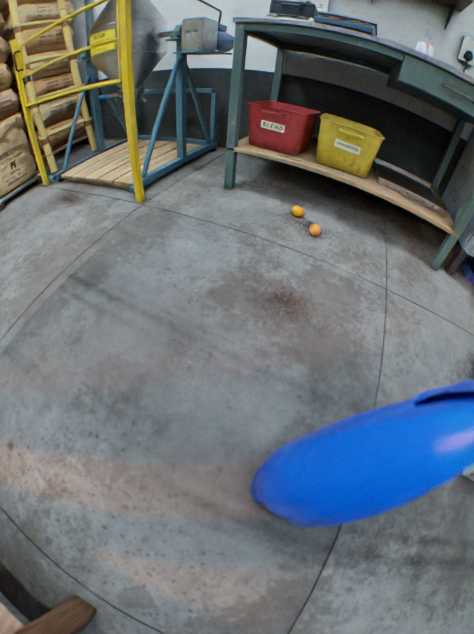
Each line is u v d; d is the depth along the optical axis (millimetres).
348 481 195
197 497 437
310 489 228
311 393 593
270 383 604
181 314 705
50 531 330
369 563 336
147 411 539
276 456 328
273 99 1149
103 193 1122
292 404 575
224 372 613
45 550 298
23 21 539
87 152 1604
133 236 903
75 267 793
